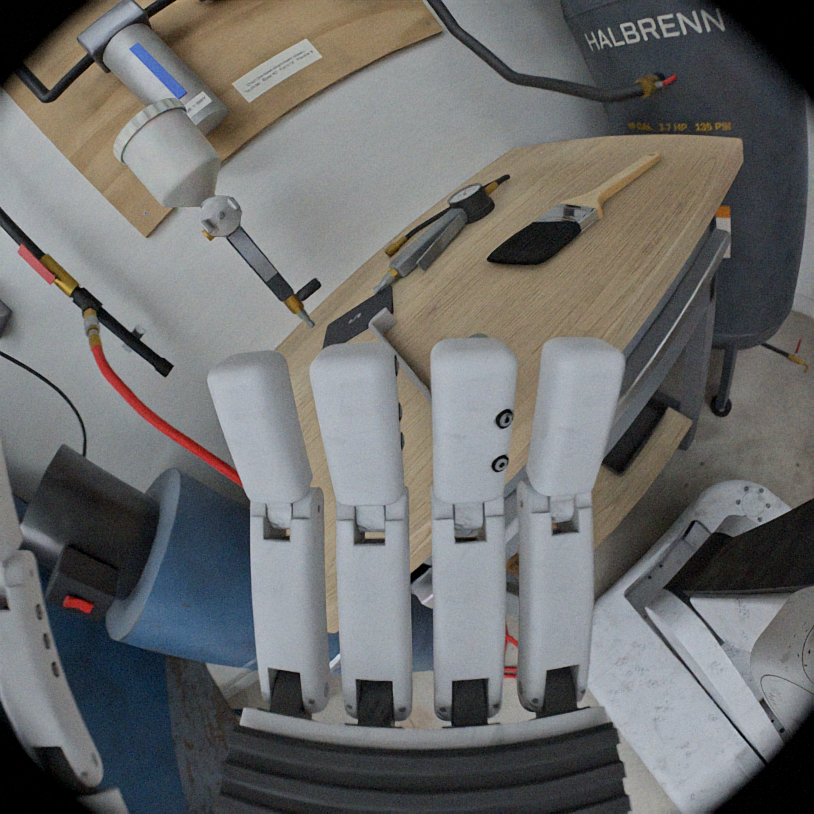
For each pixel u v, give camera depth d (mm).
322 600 67
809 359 622
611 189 304
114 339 465
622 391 336
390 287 464
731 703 194
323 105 445
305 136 463
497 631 56
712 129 306
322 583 68
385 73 450
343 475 59
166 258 457
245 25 294
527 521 64
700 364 561
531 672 54
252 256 346
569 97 612
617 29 273
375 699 54
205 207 238
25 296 338
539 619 56
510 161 568
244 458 58
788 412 629
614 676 391
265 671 56
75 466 298
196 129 244
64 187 304
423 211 627
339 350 54
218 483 691
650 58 279
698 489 742
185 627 311
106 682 289
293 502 64
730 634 198
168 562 312
